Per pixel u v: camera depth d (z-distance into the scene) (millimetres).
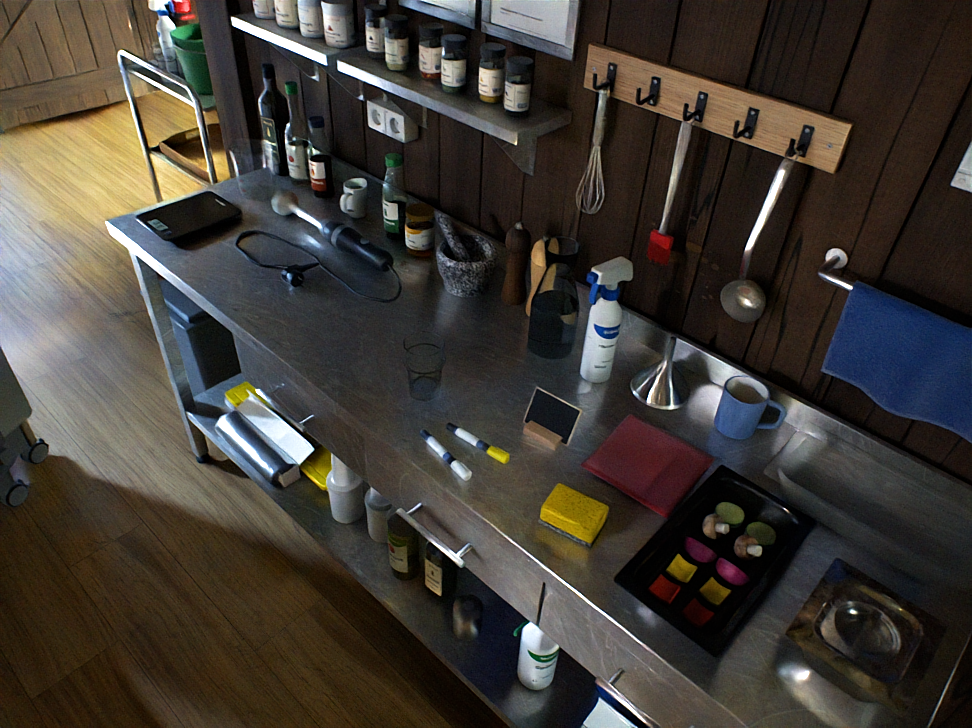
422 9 1607
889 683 943
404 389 1432
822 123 1130
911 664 965
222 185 2045
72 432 2517
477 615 1677
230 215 1883
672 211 1413
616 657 1132
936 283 1140
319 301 1643
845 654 975
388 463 1384
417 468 1282
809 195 1216
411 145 1866
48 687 1847
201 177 2756
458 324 1602
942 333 1086
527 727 1582
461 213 1849
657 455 1315
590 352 1428
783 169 1157
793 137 1171
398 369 1477
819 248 1246
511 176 1670
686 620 1072
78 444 2477
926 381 1131
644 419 1398
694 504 1192
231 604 2047
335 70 1816
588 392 1450
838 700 993
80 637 1952
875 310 1140
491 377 1471
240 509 2300
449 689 1891
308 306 1627
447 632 1743
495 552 1249
